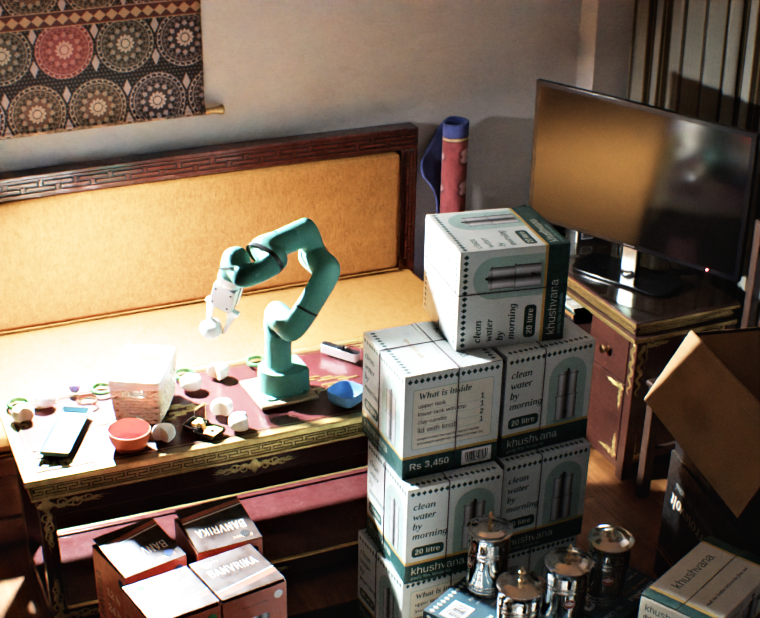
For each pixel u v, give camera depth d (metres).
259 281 3.685
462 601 3.393
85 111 4.488
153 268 4.745
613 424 4.644
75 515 4.187
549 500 3.691
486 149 5.284
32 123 4.420
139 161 4.584
